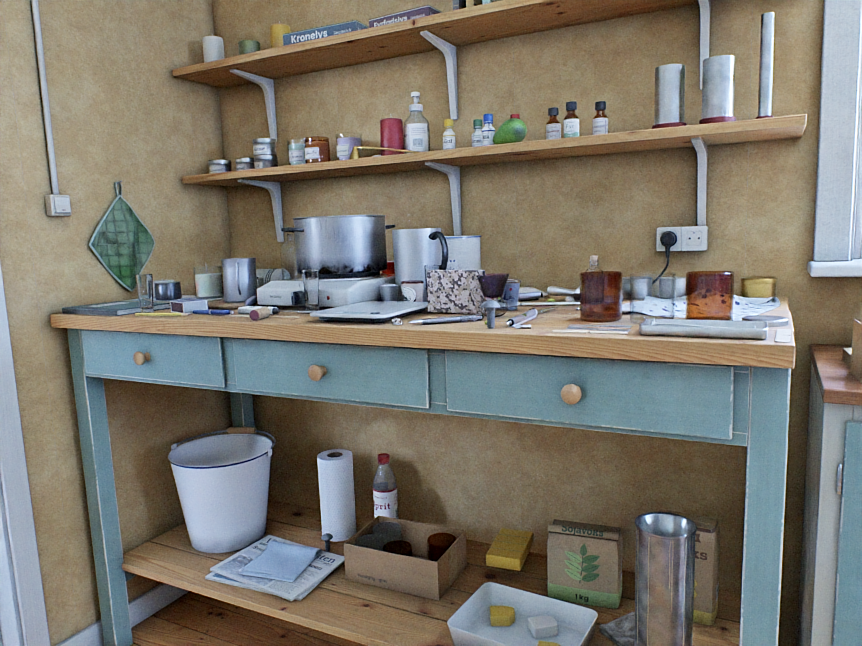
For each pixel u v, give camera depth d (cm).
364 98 181.6
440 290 130.0
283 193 199.1
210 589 156.2
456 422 182.8
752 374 90.9
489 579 156.4
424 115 174.0
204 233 202.1
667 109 134.6
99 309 150.4
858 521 103.7
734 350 88.3
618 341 95.3
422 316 127.5
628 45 148.3
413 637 134.9
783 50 134.7
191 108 195.9
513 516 178.8
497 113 164.7
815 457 117.6
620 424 99.4
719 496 153.2
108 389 174.4
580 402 101.9
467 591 151.7
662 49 145.2
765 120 120.8
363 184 185.7
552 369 103.2
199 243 200.5
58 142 159.8
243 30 197.3
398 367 116.3
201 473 167.6
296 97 191.9
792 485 145.6
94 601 172.7
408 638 134.6
